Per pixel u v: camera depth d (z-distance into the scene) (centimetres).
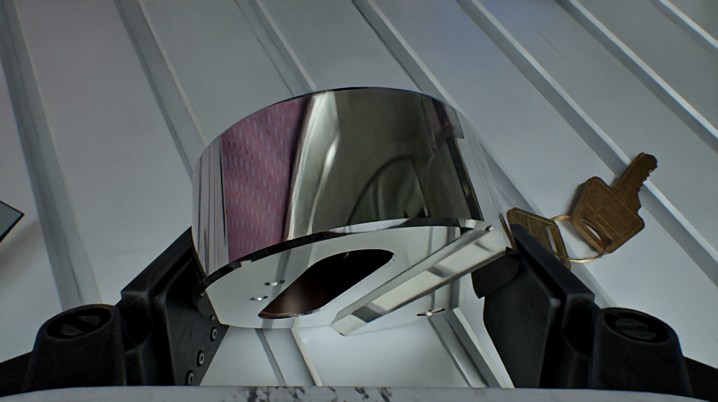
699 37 21.3
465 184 7.7
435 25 19.7
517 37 19.7
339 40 18.7
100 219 14.0
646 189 16.6
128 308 7.7
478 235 7.8
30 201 14.1
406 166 7.3
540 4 21.0
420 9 20.1
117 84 16.6
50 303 12.6
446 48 19.0
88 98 16.2
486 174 8.7
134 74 16.9
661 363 6.2
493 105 17.7
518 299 9.4
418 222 6.9
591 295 7.6
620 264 14.7
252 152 7.7
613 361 6.2
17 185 14.3
